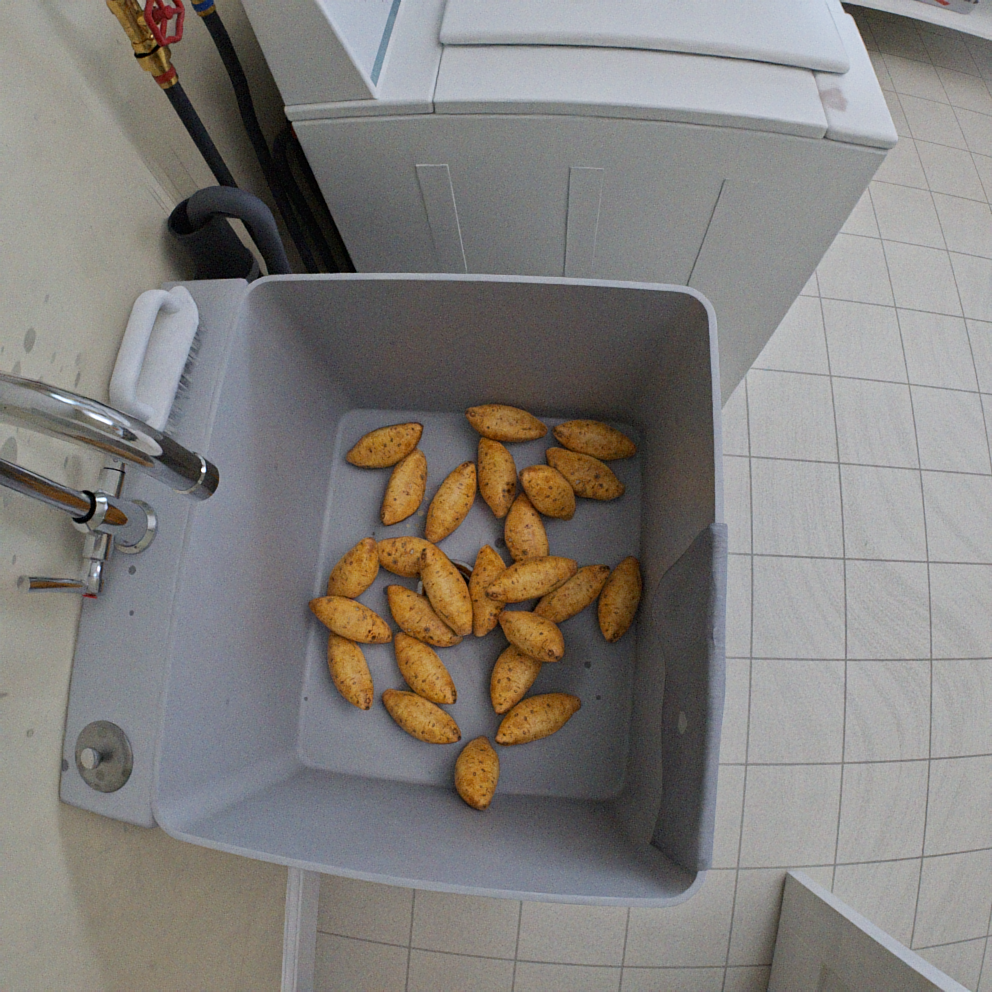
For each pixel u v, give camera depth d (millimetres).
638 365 736
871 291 1519
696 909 1154
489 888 460
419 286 629
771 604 1324
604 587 797
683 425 659
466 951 1165
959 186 1605
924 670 1247
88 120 491
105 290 563
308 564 832
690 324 627
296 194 846
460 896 1202
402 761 782
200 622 579
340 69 579
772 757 1232
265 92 833
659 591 650
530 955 1154
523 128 644
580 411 867
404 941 1179
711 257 826
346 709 805
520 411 854
